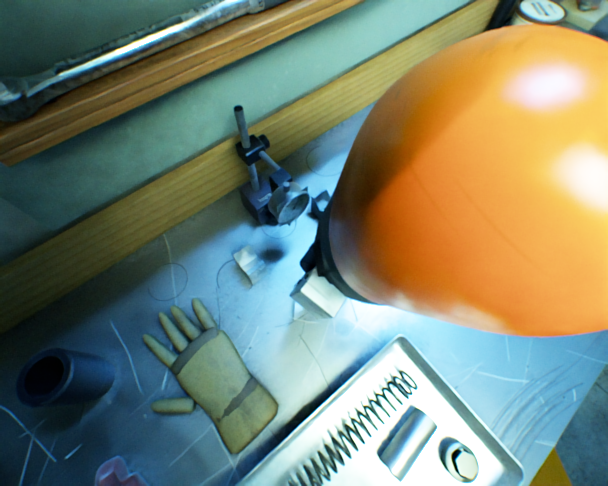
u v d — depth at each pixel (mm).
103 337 444
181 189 481
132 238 484
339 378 421
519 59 78
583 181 70
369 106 685
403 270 118
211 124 427
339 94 584
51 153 316
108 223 432
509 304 96
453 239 91
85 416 397
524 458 381
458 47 104
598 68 73
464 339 448
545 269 82
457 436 387
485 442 382
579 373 428
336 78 595
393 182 98
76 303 467
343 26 465
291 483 343
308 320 458
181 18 276
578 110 70
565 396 414
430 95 92
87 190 372
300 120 560
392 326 456
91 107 245
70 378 333
